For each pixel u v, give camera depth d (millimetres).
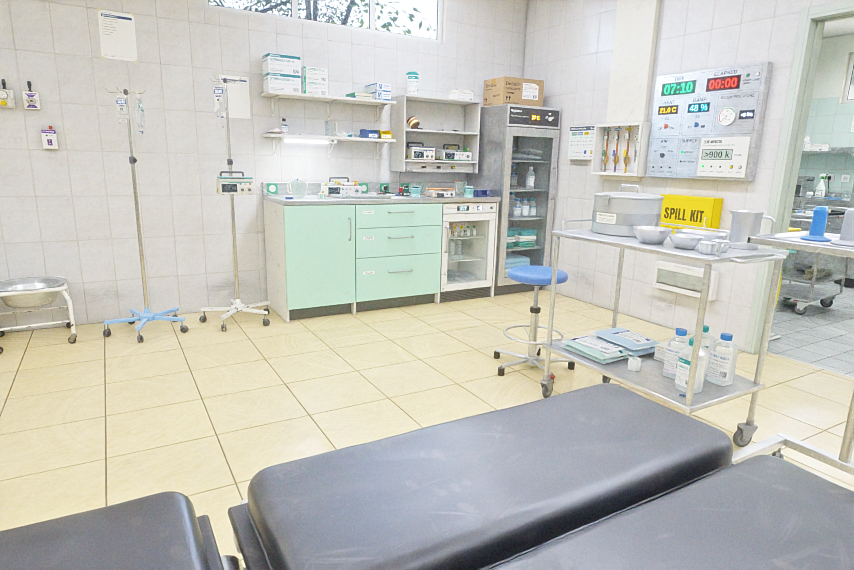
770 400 2911
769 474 642
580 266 4903
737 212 2200
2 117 3426
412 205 4341
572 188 4898
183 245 4109
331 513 550
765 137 3435
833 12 3048
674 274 4027
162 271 4075
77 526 522
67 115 3589
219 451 2269
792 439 2214
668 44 3951
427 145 4927
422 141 4893
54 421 2483
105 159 3746
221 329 3802
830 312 4756
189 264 4159
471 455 666
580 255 4891
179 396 2773
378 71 4584
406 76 4540
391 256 4345
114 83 3680
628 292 4470
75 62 3551
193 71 3900
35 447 2262
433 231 4490
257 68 4108
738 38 3521
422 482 610
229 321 4048
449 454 668
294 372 3121
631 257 4411
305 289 4041
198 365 3187
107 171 3767
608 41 4406
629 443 703
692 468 681
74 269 3791
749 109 3444
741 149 3499
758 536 534
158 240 4017
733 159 3549
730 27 3558
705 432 737
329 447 2322
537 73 5147
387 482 608
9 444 2280
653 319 4285
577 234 2544
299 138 4132
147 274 4030
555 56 4926
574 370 3262
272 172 4324
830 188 6418
